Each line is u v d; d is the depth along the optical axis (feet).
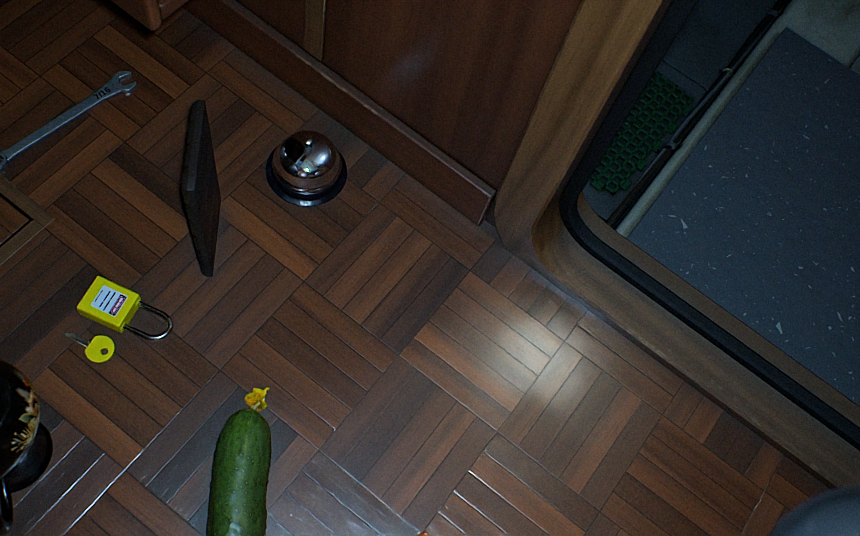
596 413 2.920
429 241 3.088
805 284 4.006
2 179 2.942
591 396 2.942
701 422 2.963
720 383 2.978
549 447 2.848
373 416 2.803
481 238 3.124
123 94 3.146
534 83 2.463
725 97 4.464
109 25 3.256
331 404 2.799
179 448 2.673
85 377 2.718
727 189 4.157
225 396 2.759
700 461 2.906
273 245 2.993
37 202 2.930
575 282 3.053
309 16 2.893
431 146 2.998
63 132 3.049
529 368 2.950
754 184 4.192
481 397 2.883
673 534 2.792
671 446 2.912
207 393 2.754
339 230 3.054
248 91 3.229
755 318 3.894
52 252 2.867
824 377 3.825
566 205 2.983
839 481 2.897
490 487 2.766
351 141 3.208
